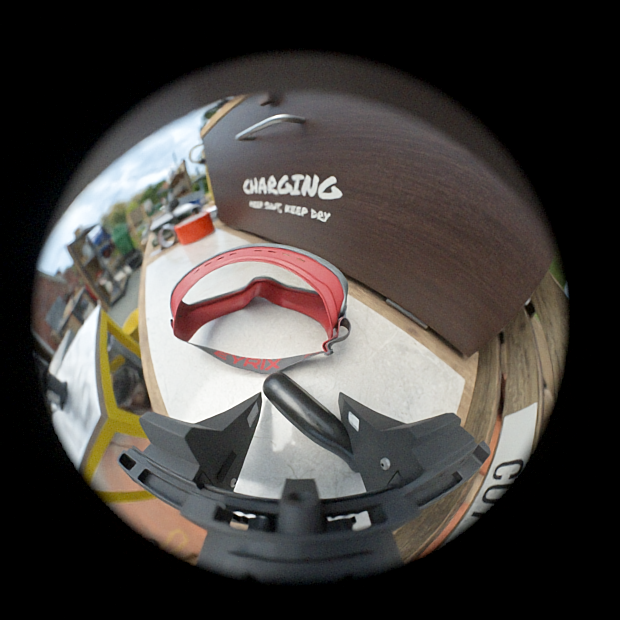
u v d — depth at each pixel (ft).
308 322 0.544
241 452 0.222
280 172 0.509
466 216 0.192
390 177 0.280
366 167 0.303
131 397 1.919
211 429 0.164
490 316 0.247
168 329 0.545
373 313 0.557
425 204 0.263
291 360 0.427
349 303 0.591
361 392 0.390
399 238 0.387
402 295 0.495
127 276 6.678
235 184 0.759
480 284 0.246
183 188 3.931
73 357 0.320
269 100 0.206
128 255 8.873
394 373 0.412
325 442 0.266
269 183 0.591
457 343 0.386
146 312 0.621
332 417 0.300
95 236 3.533
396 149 0.206
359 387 0.399
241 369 0.445
